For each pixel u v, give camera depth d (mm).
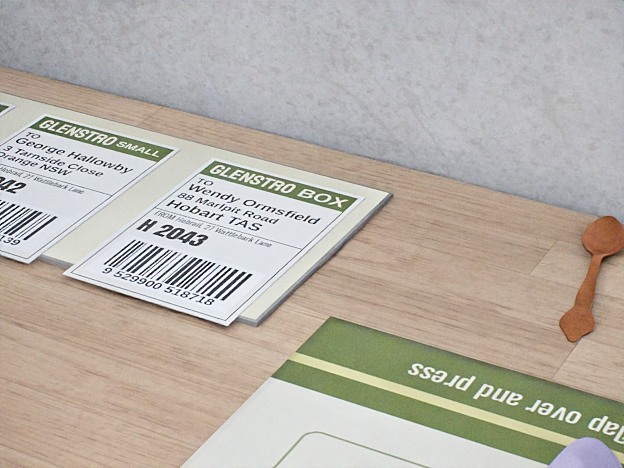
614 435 762
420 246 908
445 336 833
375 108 1006
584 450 704
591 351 822
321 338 830
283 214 930
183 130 1027
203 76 1058
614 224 918
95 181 962
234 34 1032
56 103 1060
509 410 778
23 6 1106
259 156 998
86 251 895
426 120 992
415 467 741
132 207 937
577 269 889
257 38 1025
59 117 1034
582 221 933
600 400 785
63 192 950
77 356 815
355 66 999
